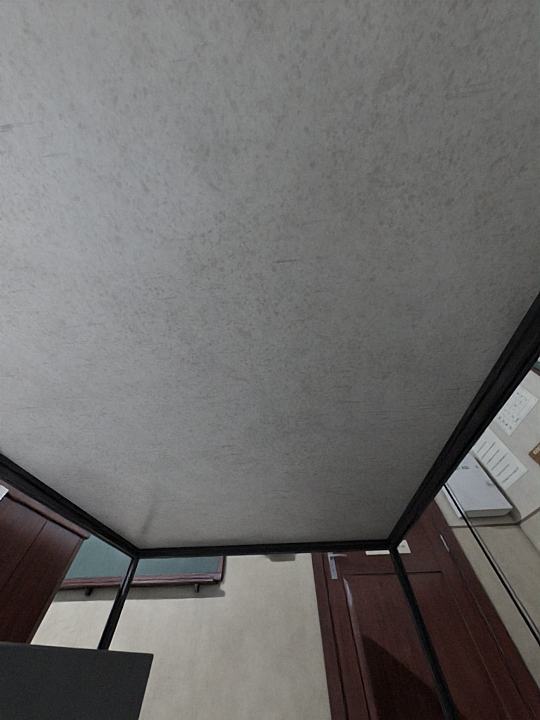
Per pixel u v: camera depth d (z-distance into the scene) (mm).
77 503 816
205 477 707
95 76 226
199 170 269
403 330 399
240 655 1479
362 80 228
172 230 306
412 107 239
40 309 373
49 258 326
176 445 604
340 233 309
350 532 1005
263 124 246
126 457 638
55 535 938
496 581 1593
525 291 358
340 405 514
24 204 288
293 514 883
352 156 262
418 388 483
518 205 291
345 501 815
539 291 358
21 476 671
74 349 420
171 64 222
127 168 268
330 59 220
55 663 147
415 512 791
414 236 311
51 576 907
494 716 1214
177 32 210
